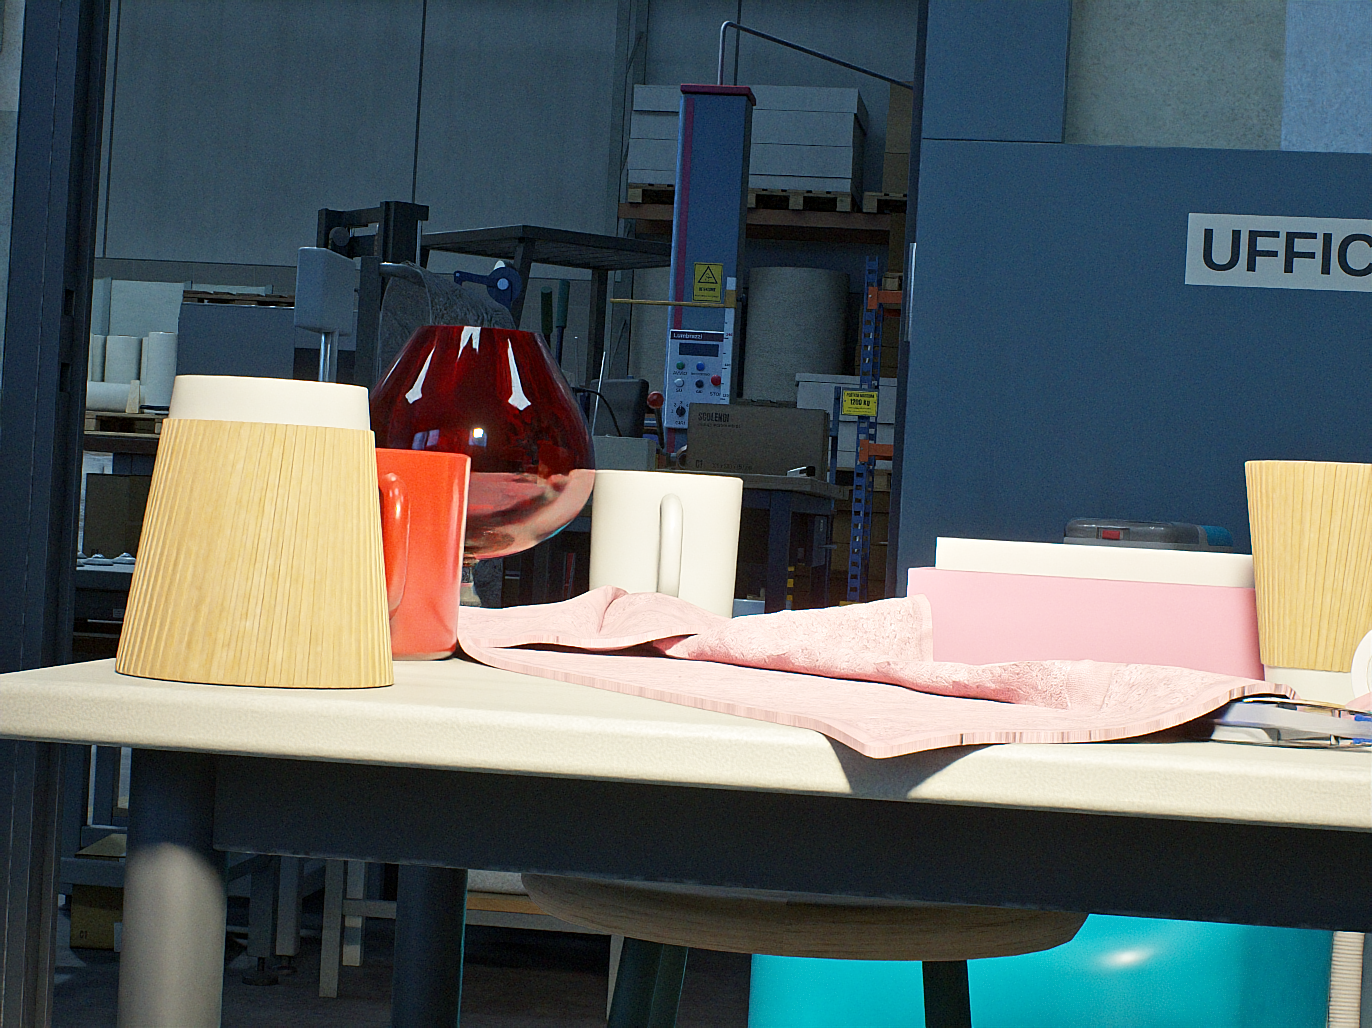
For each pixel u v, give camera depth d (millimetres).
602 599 1307
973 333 2676
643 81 20936
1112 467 2648
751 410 6034
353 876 4648
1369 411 2599
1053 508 2658
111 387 16935
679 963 1579
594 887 1393
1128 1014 2039
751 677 1101
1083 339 2655
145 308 19439
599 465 5025
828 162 19709
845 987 2154
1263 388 2620
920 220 2688
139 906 975
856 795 906
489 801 968
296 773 976
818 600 6658
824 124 19718
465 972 4649
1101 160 2654
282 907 4534
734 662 1178
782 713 928
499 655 1175
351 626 980
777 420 6027
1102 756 896
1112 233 2651
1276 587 1238
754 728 912
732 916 1345
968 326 2678
